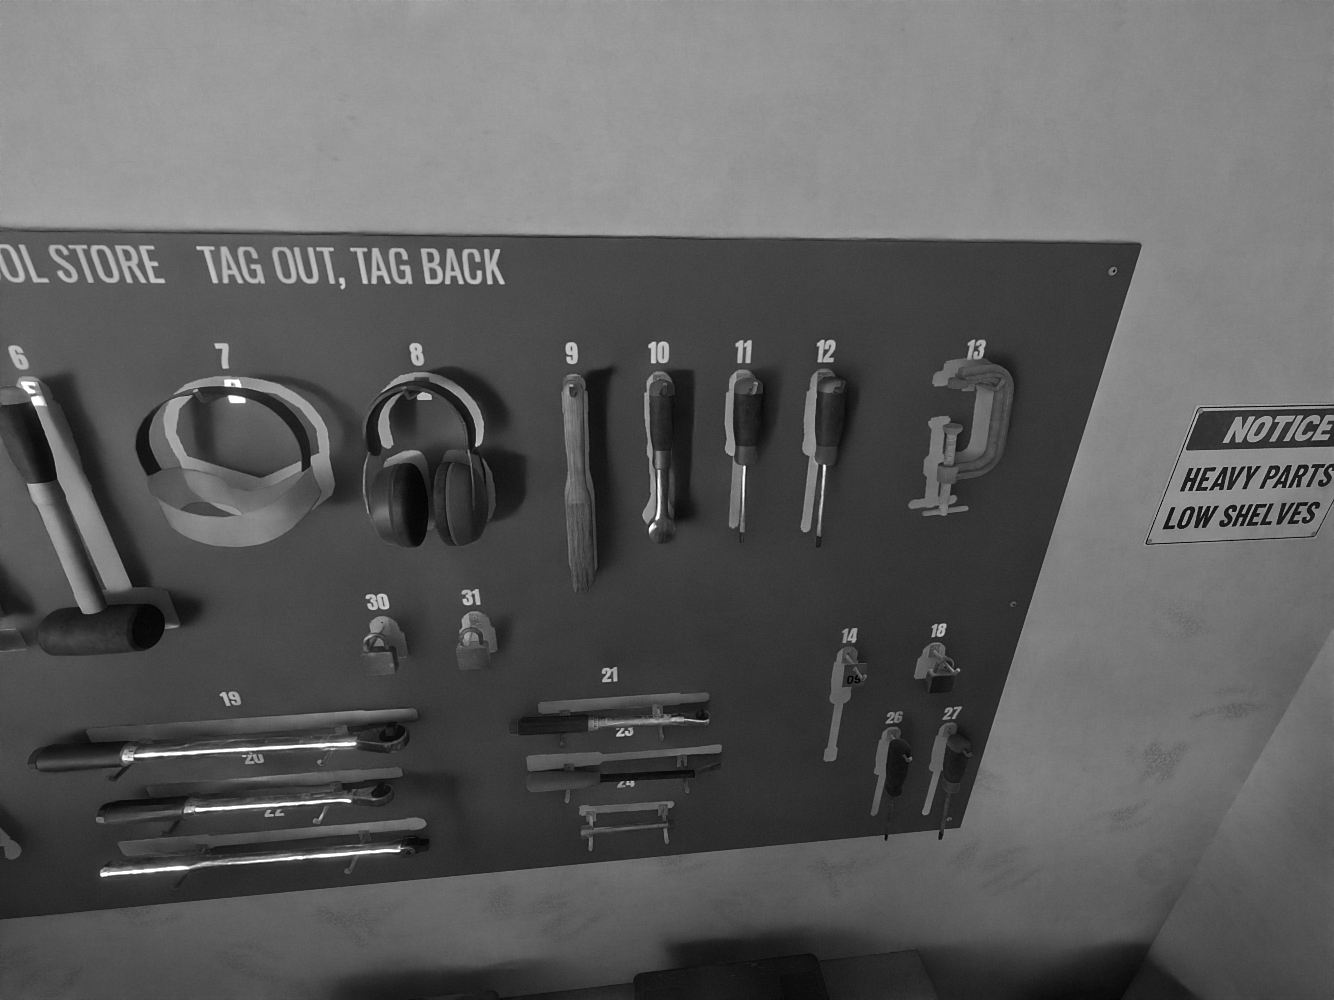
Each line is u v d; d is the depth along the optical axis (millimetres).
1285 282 724
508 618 780
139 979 1019
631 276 624
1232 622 950
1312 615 963
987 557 823
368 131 563
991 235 664
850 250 637
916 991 1163
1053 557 858
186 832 872
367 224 594
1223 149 653
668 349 659
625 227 621
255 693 786
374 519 623
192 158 557
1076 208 662
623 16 548
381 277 599
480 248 598
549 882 1030
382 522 622
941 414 727
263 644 757
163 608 721
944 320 679
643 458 709
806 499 755
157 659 749
